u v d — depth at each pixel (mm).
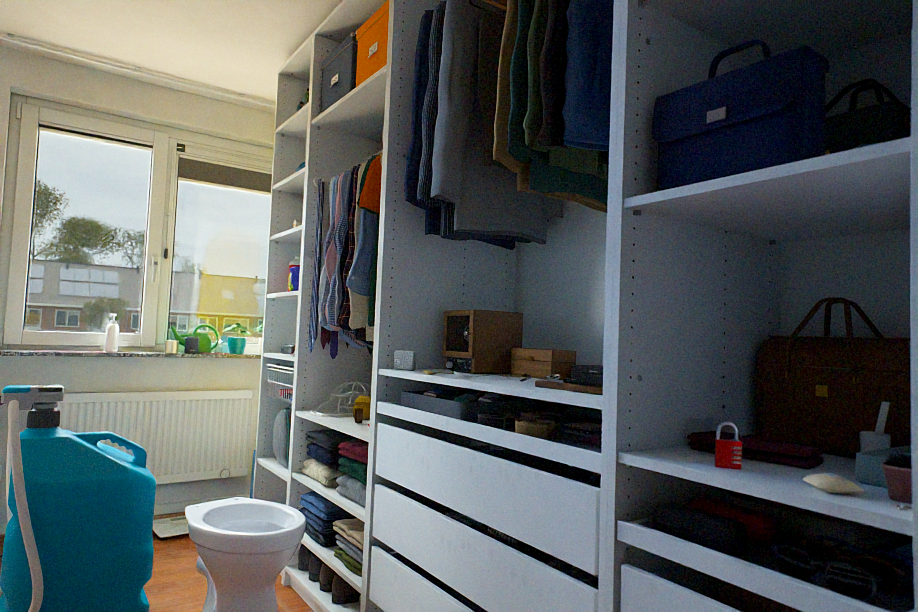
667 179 1141
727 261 1357
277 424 2830
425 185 1857
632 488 1163
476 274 2205
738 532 1005
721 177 1053
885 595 882
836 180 932
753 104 1007
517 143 1523
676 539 1035
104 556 2067
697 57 1312
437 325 2106
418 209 2075
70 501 2017
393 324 2010
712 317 1321
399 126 2042
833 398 1212
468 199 1866
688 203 1112
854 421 1178
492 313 1925
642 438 1183
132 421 3297
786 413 1286
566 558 1233
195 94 3616
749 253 1406
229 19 2730
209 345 3611
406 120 2058
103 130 3419
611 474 1146
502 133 1569
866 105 1351
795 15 1248
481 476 1483
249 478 3731
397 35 2047
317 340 2643
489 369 1913
